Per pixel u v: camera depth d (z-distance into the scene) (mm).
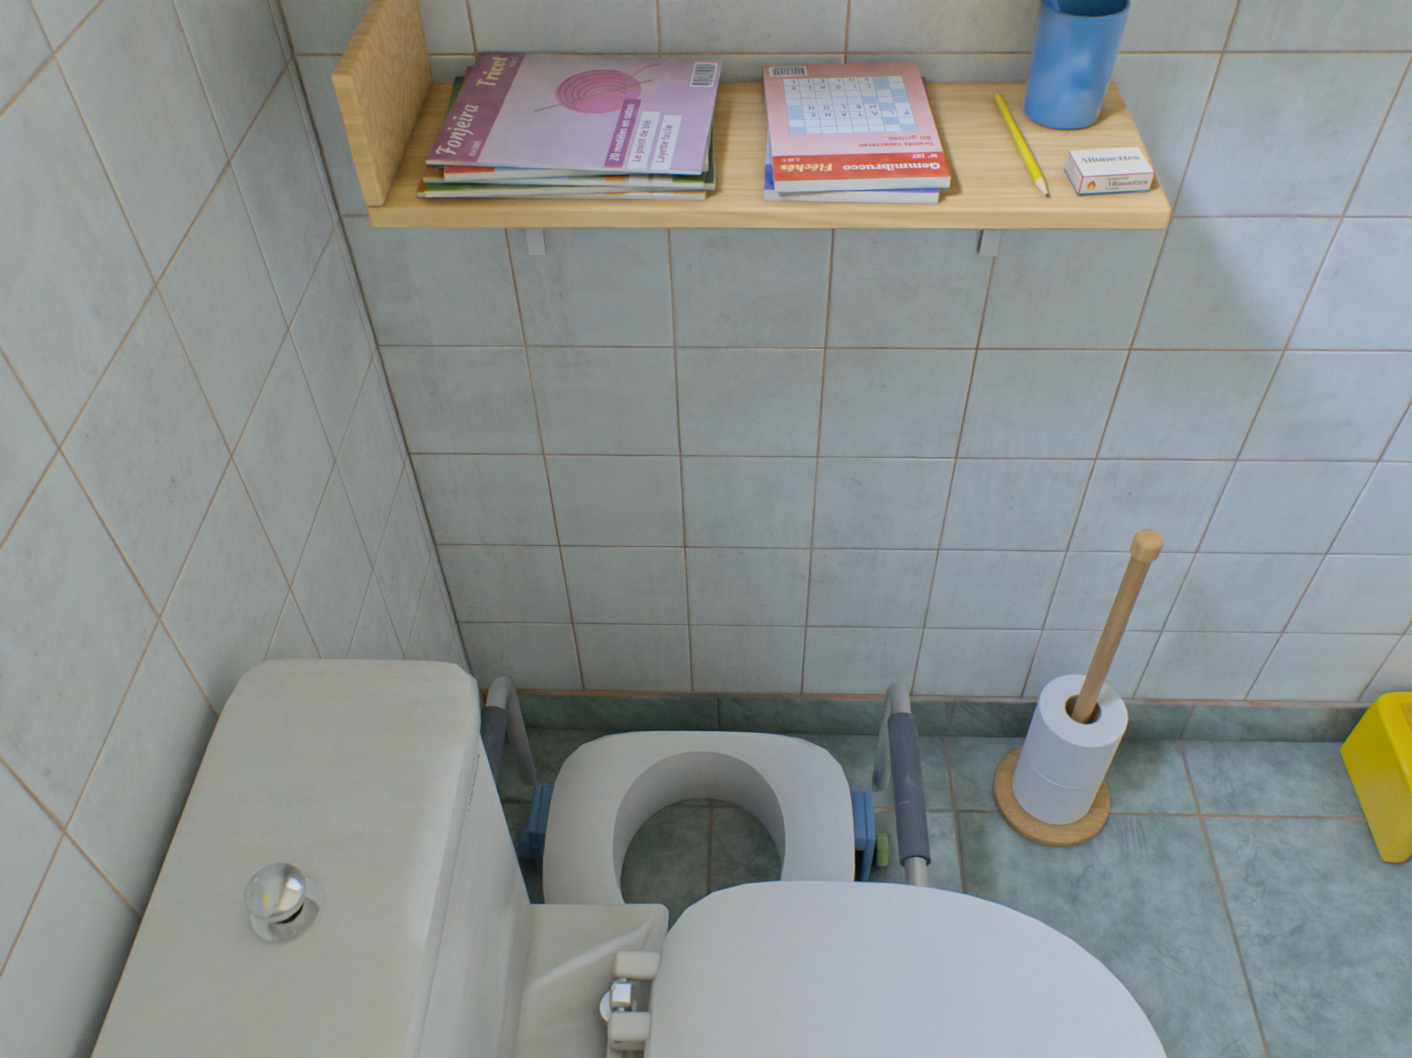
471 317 1159
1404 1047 1375
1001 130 906
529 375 1213
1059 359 1175
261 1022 663
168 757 769
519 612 1505
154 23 741
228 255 850
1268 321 1133
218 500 838
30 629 620
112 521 699
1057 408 1223
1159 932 1474
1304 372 1178
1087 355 1171
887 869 1539
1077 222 837
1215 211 1047
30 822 622
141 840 736
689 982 992
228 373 852
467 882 820
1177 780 1621
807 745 1473
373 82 820
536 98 898
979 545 1384
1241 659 1532
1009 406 1223
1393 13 914
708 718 1659
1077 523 1351
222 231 840
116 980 709
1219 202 1040
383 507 1215
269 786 766
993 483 1307
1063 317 1137
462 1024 810
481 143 853
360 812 752
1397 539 1355
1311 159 1007
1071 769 1459
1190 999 1417
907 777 1229
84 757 672
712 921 1032
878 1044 955
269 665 835
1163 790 1611
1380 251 1072
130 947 724
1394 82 954
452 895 779
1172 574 1412
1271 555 1382
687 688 1619
